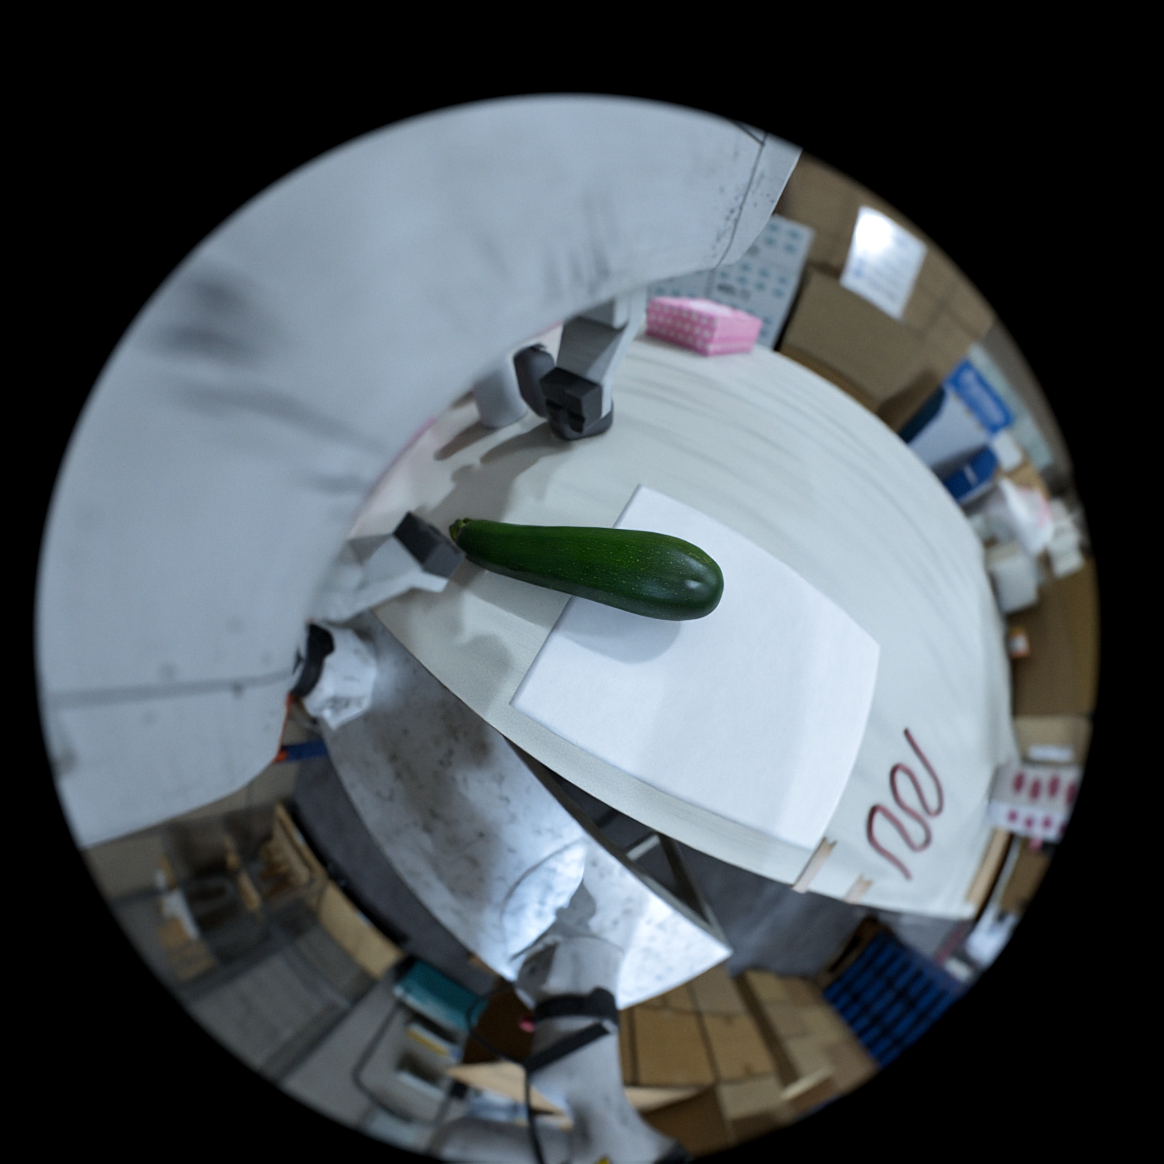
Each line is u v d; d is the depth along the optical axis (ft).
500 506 0.653
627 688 0.511
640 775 0.468
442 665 0.570
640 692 0.506
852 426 0.633
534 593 0.581
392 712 1.135
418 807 1.008
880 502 0.519
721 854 0.395
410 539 0.186
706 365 0.790
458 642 0.577
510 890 0.867
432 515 0.684
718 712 0.476
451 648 0.576
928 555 0.428
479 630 0.577
